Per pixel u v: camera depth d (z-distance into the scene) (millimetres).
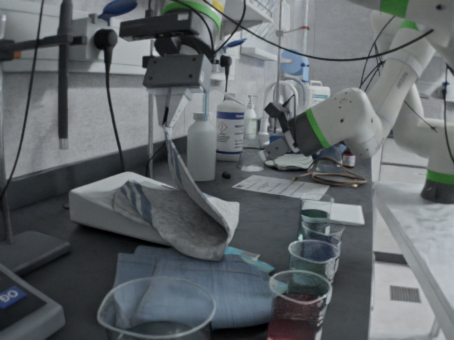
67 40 353
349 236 613
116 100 951
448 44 483
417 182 2270
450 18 377
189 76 562
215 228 607
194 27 505
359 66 2848
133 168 1028
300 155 1213
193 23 501
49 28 631
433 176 1101
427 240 787
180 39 575
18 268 407
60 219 623
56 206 689
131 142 1039
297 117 873
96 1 814
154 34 524
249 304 362
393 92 910
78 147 835
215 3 599
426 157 1162
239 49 1777
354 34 2814
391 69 928
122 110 982
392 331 1679
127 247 536
